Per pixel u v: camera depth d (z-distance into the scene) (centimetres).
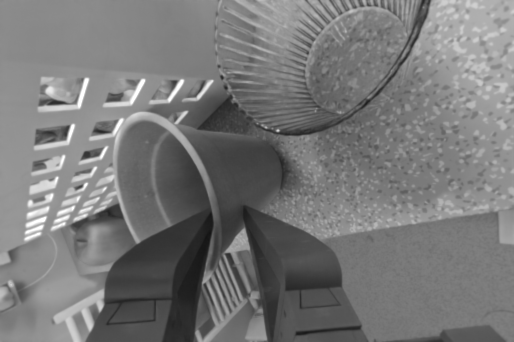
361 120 16.1
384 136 15.4
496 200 12.8
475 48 12.0
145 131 15.4
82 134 14.7
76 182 21.8
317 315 6.3
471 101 12.5
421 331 101.0
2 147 11.9
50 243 87.2
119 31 10.0
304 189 20.1
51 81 23.8
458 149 13.3
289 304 6.5
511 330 82.2
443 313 94.1
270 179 18.3
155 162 18.6
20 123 11.0
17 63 8.3
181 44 13.1
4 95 9.1
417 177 14.8
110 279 6.4
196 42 13.9
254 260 11.7
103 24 9.3
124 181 17.7
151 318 6.0
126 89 23.3
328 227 19.5
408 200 15.5
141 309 6.2
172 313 6.5
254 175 15.9
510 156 12.1
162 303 6.4
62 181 19.9
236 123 23.0
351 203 17.9
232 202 12.9
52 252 86.8
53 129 29.7
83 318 87.3
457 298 89.9
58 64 9.2
